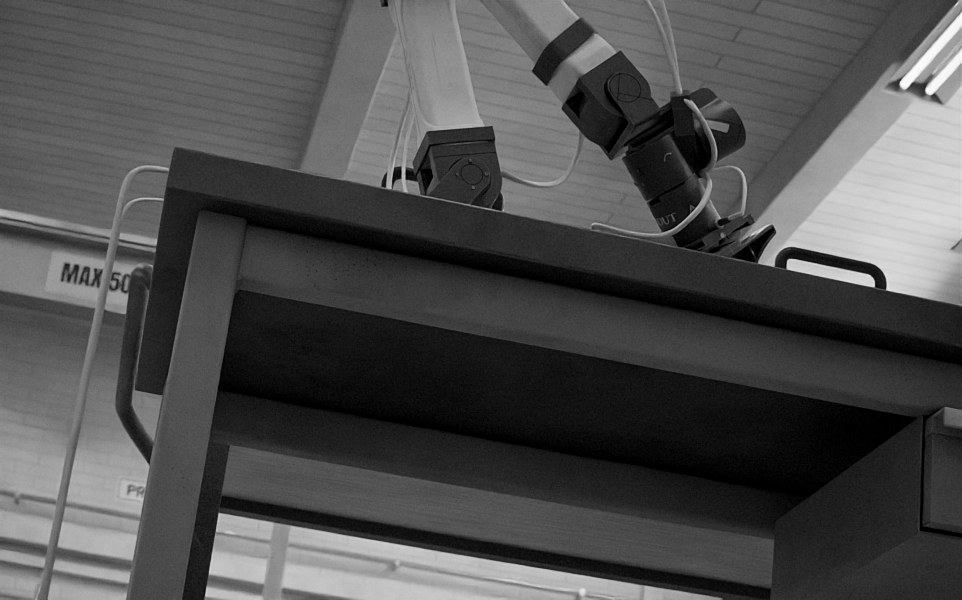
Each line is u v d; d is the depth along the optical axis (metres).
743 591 2.731
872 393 1.577
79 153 8.712
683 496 1.950
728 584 2.730
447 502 2.518
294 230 1.516
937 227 8.410
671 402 1.777
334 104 7.514
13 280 6.636
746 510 1.960
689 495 1.952
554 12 1.834
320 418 1.895
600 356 1.558
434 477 1.910
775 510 1.967
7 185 9.126
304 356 1.775
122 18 7.528
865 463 1.705
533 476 1.922
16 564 10.255
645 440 1.884
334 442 1.889
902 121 7.577
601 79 1.806
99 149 8.651
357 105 7.501
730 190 8.323
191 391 1.441
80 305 6.593
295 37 7.527
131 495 10.576
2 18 7.622
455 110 1.766
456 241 1.510
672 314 1.562
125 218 9.333
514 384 1.780
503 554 2.672
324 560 10.690
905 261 8.773
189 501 1.409
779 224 8.044
